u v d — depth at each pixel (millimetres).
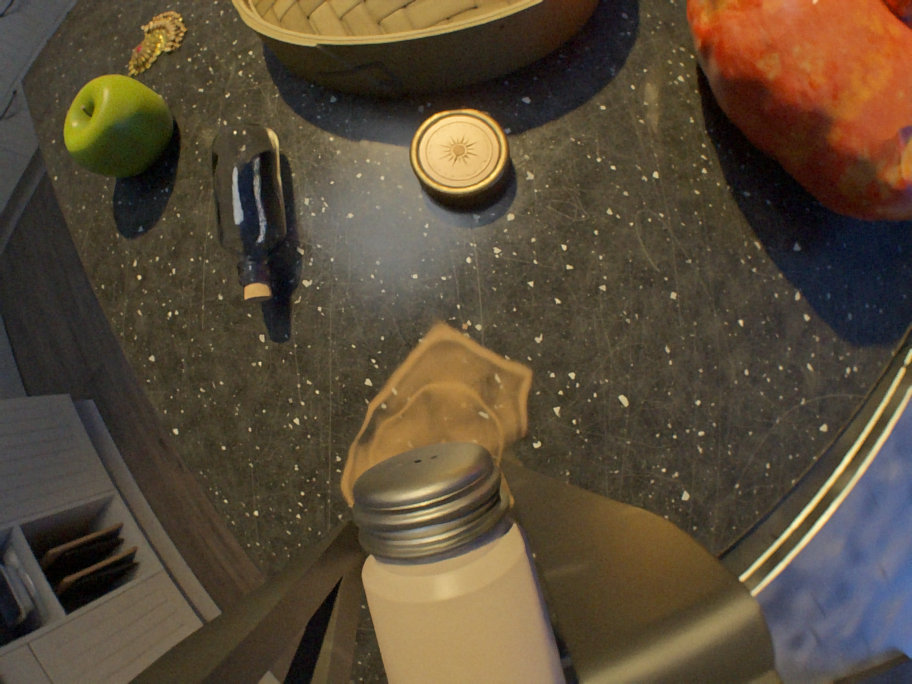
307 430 229
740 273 151
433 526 83
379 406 215
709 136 154
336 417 223
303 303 231
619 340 175
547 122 186
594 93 176
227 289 250
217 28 265
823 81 73
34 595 873
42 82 369
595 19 173
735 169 150
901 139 56
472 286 200
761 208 145
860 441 120
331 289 226
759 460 145
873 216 86
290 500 233
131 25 308
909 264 101
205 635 70
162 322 269
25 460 1088
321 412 227
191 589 1340
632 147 171
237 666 60
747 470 147
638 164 170
